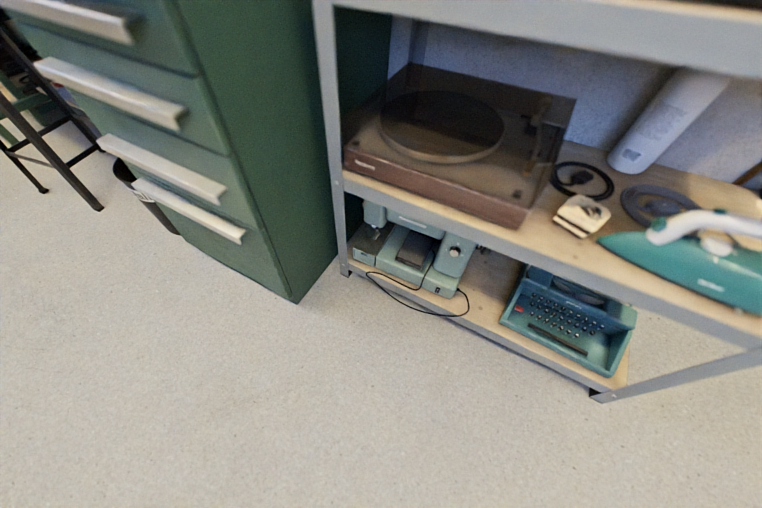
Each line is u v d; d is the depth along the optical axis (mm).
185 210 751
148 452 788
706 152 692
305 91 612
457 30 766
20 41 2108
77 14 384
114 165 1026
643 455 776
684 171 718
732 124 639
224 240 862
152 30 383
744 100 606
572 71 710
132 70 472
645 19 303
